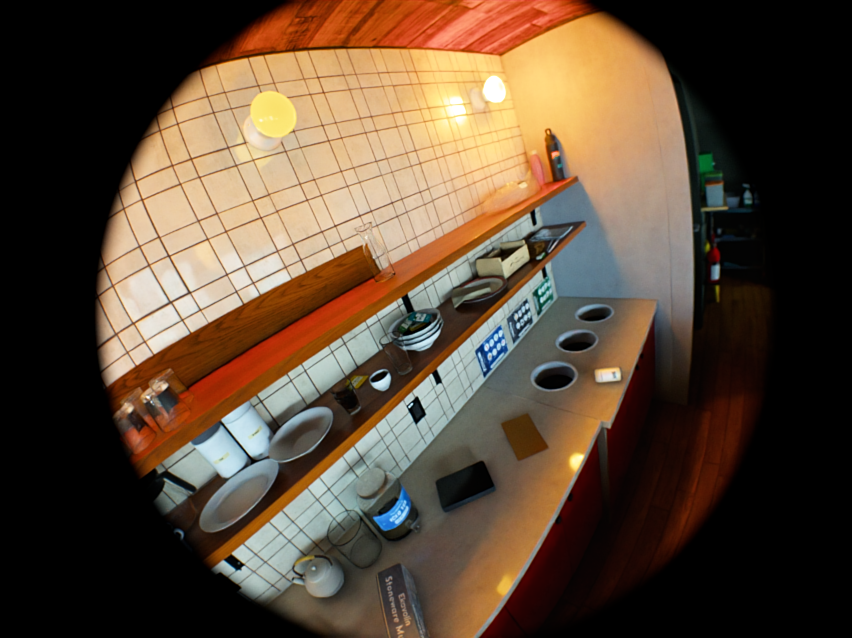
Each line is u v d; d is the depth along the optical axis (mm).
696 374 2146
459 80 1425
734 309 2557
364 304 836
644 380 1748
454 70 1397
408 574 867
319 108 966
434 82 1314
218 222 795
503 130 1697
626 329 1641
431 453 1359
